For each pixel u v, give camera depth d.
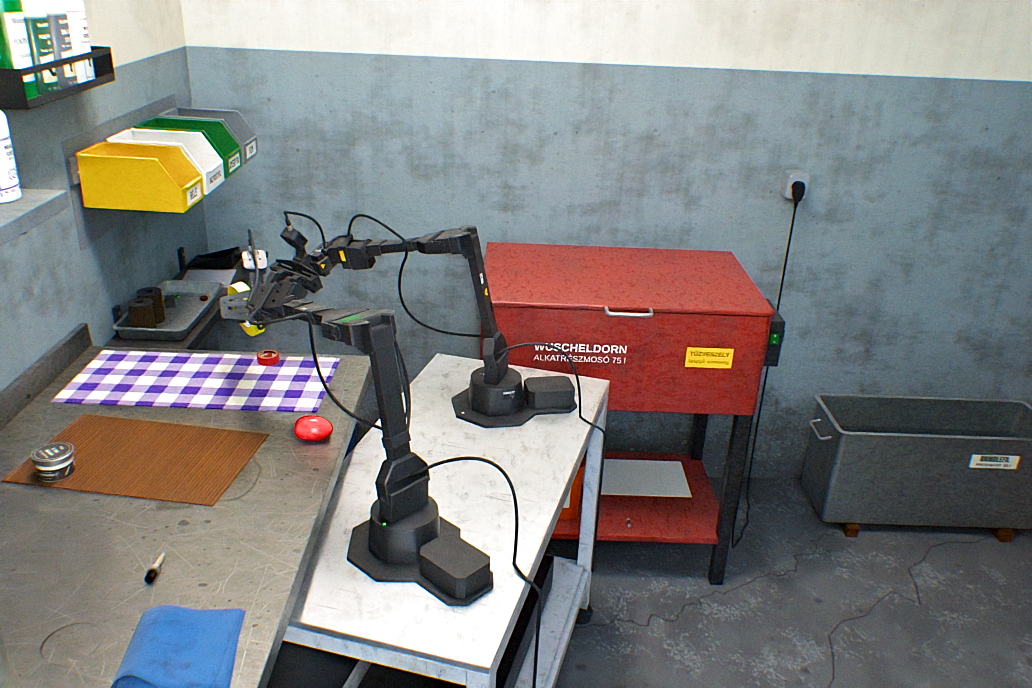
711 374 2.468
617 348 2.434
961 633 2.633
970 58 2.733
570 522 2.760
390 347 1.505
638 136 2.832
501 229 2.961
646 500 2.888
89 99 2.108
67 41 1.844
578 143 2.841
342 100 2.784
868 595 2.774
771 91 2.774
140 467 1.649
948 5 2.669
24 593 1.330
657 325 2.406
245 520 1.518
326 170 2.877
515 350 2.437
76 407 1.851
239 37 2.706
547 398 2.109
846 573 2.869
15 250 1.813
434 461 1.900
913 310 3.084
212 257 2.814
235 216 2.941
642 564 2.869
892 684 2.436
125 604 1.317
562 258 2.724
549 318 2.397
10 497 1.551
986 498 3.013
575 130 2.824
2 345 1.779
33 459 1.574
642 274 2.619
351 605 1.479
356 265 2.078
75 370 2.005
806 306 3.078
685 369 2.461
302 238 1.989
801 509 3.192
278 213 2.937
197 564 1.407
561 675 2.417
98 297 2.192
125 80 2.300
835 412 3.174
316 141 2.838
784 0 2.663
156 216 2.536
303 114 2.802
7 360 1.799
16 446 1.703
